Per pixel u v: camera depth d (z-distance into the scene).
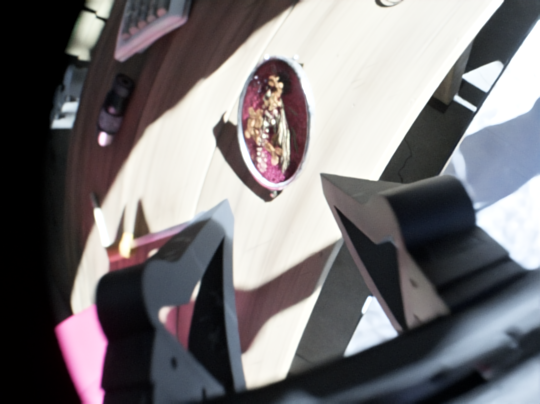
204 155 0.221
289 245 0.254
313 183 0.250
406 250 0.058
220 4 0.193
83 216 0.158
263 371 0.265
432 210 0.062
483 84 1.031
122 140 0.180
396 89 0.250
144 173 0.200
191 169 0.219
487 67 1.023
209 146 0.221
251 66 0.219
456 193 0.066
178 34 0.183
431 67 0.252
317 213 0.255
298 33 0.224
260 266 0.250
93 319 0.136
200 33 0.194
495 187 0.409
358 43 0.237
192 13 0.183
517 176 0.412
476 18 0.251
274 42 0.220
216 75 0.210
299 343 1.057
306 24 0.224
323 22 0.227
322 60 0.234
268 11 0.211
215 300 0.062
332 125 0.245
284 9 0.215
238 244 0.243
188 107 0.207
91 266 0.172
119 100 0.148
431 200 0.063
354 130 0.250
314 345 1.069
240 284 0.248
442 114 1.025
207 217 0.067
